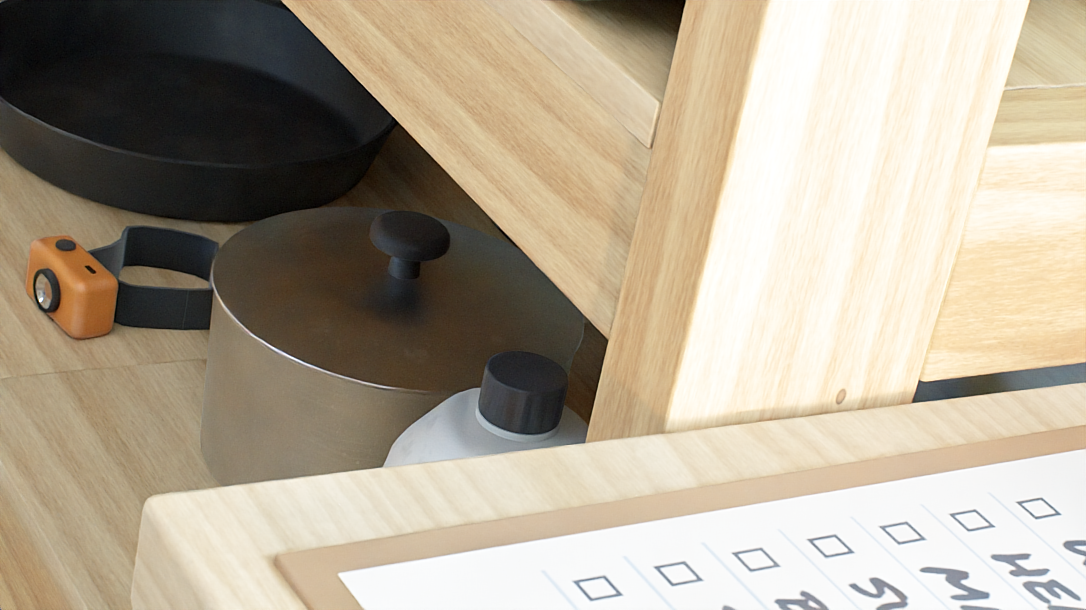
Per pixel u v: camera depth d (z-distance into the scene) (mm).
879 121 724
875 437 755
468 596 639
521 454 710
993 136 759
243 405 1250
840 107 714
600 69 760
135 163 1491
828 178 725
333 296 1252
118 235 1500
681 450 728
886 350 772
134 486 1278
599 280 774
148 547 658
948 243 761
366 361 1217
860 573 682
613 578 658
